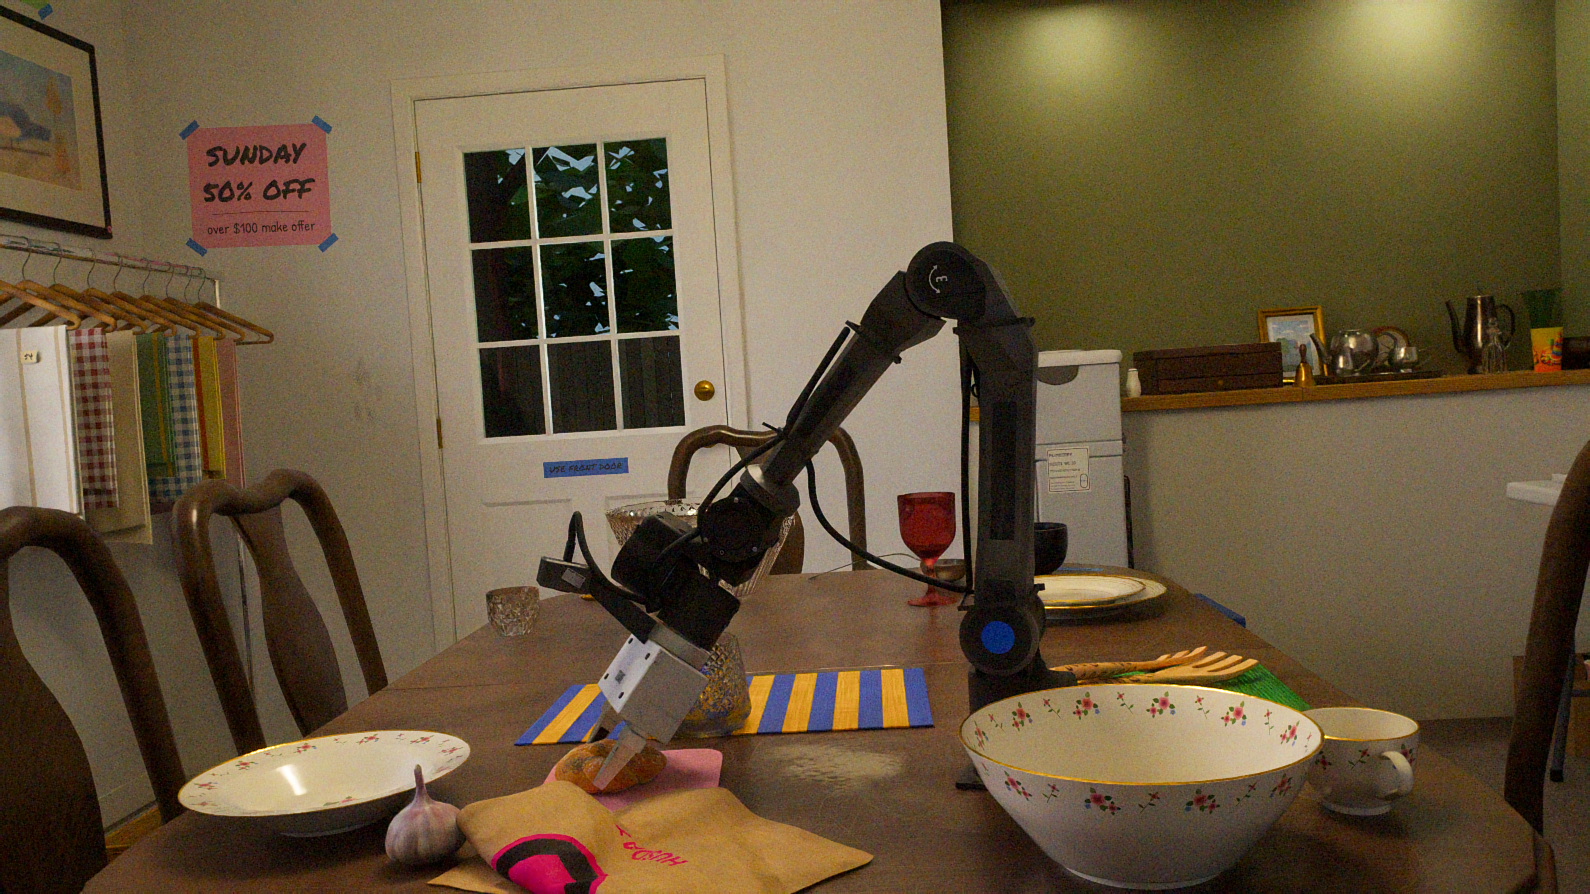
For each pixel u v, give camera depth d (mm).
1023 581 968
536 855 840
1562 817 2840
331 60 3708
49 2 3408
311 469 3785
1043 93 4025
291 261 3751
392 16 3689
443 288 3728
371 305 3744
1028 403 971
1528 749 1206
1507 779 1220
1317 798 922
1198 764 892
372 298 3742
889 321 982
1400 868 790
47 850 1173
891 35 3603
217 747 3845
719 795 965
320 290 3751
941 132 3611
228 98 3734
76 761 1242
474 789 1071
